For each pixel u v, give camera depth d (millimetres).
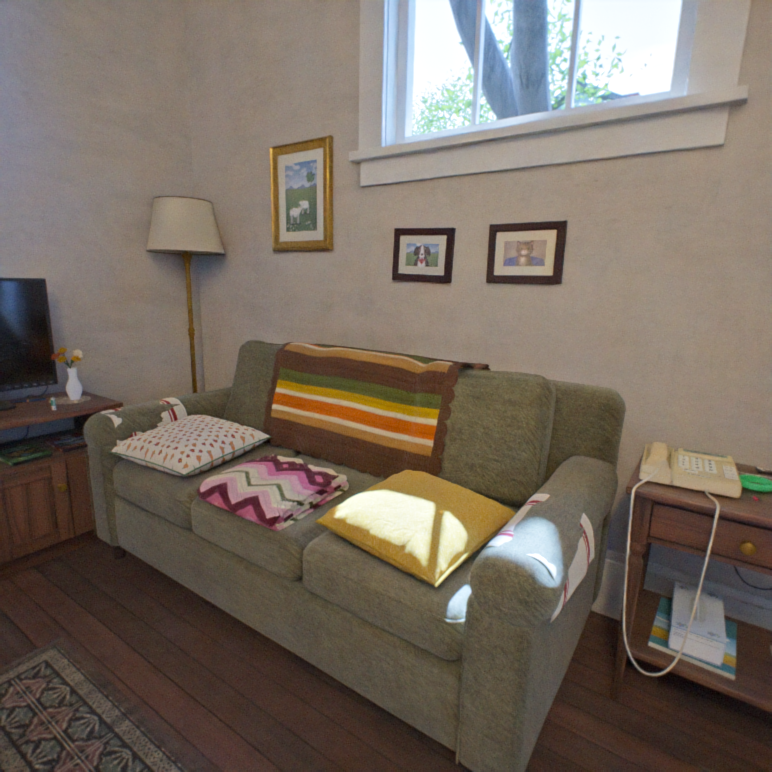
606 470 1397
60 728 1194
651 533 1191
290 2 2033
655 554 1559
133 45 2236
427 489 1258
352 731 1211
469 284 1776
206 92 2409
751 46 1237
